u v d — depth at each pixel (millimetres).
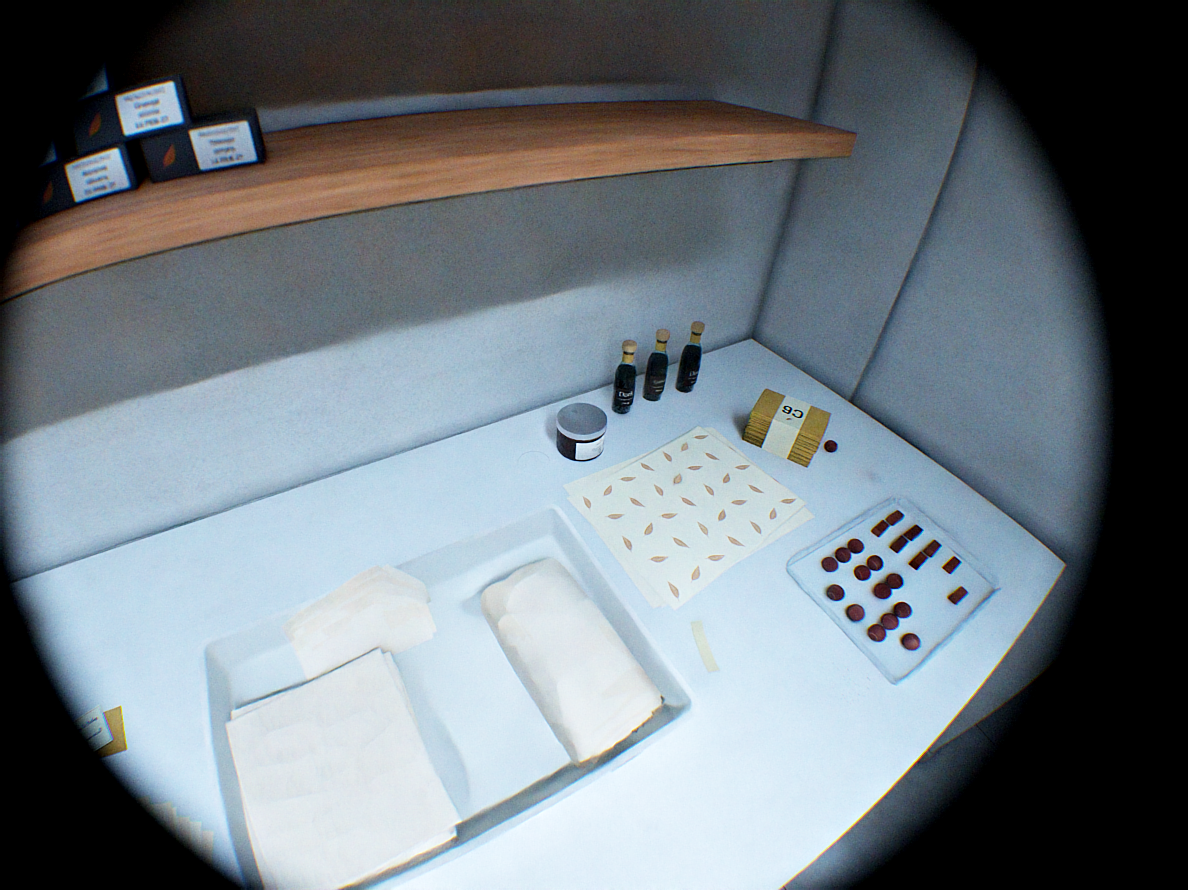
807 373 1372
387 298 884
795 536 939
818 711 685
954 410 1047
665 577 863
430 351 992
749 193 1163
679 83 906
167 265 676
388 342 936
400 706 634
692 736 666
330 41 618
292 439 953
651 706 621
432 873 532
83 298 636
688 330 1350
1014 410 925
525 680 695
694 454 1104
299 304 813
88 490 792
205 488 915
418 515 969
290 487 1014
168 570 847
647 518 963
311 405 932
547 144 529
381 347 935
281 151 526
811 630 788
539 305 1057
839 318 1230
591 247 1036
